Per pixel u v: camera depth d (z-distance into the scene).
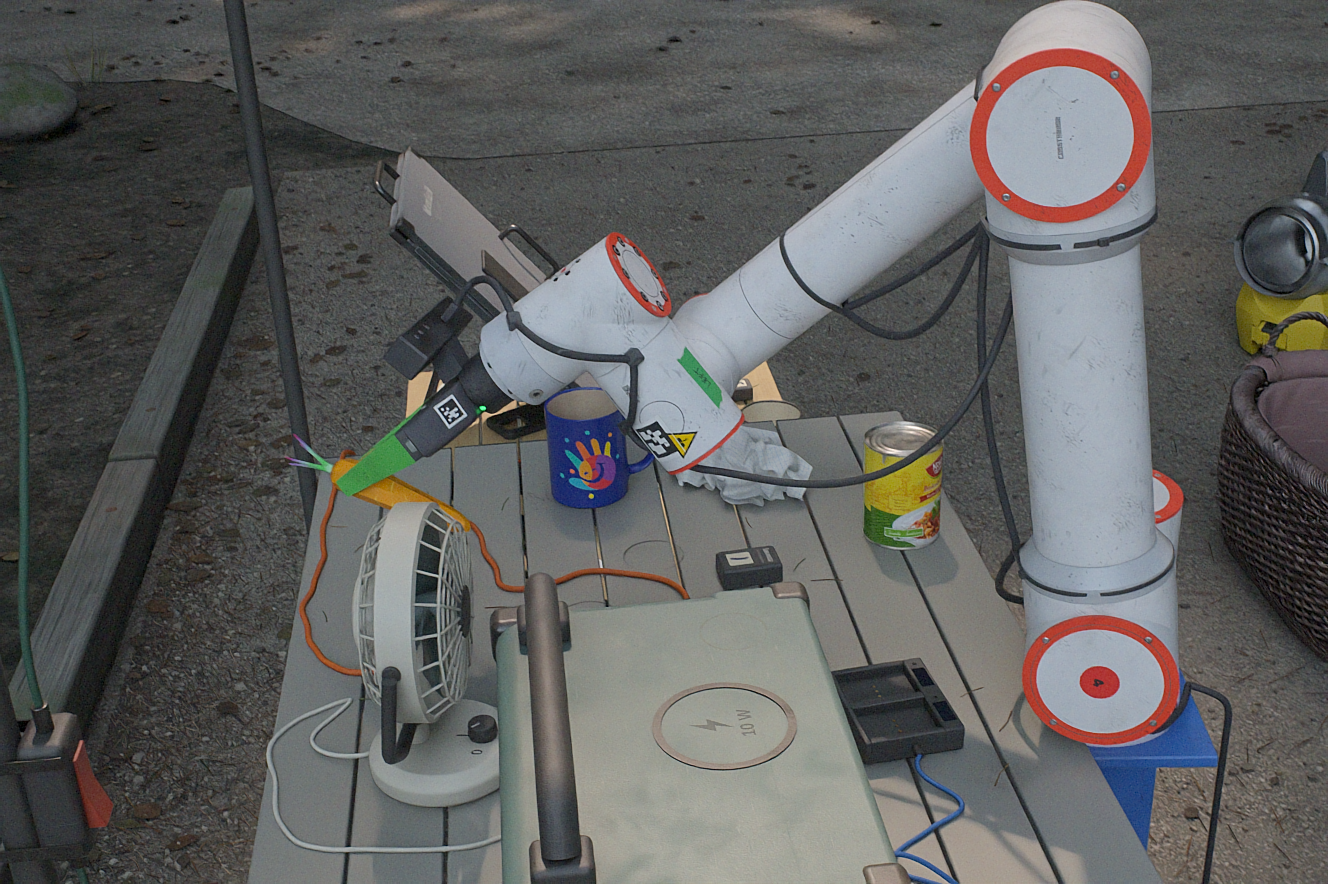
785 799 0.904
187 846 2.315
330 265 4.470
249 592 2.935
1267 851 2.223
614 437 1.641
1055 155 1.071
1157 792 2.343
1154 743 1.413
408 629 1.148
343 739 1.327
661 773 0.929
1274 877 2.177
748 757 0.939
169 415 3.370
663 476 1.723
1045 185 1.081
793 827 0.883
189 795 2.414
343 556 1.595
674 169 5.167
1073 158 1.068
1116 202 1.074
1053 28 1.097
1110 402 1.157
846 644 1.425
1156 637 1.211
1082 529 1.201
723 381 1.342
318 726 1.338
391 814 1.240
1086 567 1.214
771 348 1.378
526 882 0.852
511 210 4.855
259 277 4.404
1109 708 1.246
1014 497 3.144
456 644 1.206
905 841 1.191
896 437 1.563
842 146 5.329
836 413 3.515
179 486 3.320
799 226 1.338
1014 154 1.077
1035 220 1.099
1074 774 1.253
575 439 1.627
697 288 4.218
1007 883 1.148
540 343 1.273
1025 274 1.140
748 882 0.845
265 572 2.996
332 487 1.719
